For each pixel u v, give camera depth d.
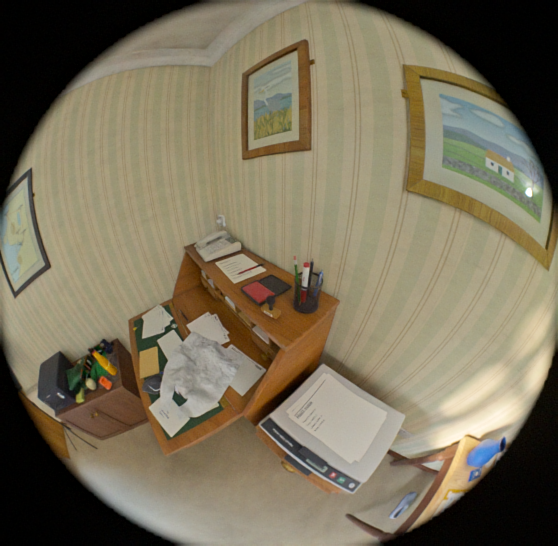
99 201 0.491
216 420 0.433
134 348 0.632
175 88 0.425
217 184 0.890
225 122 0.606
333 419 0.414
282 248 0.686
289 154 0.466
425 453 0.349
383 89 0.173
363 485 0.422
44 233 0.246
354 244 0.444
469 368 0.230
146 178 0.642
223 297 0.894
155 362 0.592
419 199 0.265
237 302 0.532
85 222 0.466
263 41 0.206
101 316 0.682
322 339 0.611
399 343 0.426
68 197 0.322
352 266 0.477
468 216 0.186
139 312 0.899
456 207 0.193
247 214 0.777
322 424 0.403
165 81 0.350
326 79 0.239
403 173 0.266
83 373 0.415
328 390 0.508
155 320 0.808
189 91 0.492
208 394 0.512
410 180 0.249
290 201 0.554
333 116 0.304
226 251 0.801
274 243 0.712
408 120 0.187
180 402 0.466
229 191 0.820
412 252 0.325
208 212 1.013
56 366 0.268
